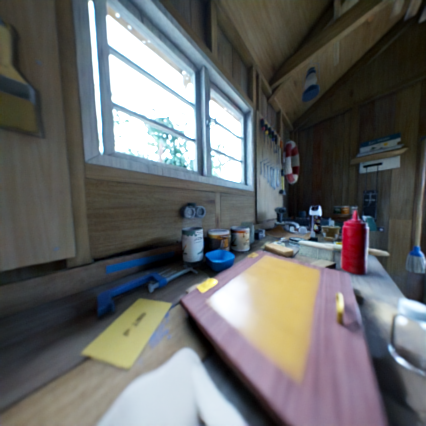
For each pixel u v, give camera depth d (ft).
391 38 3.791
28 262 0.886
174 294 0.994
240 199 2.863
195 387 0.407
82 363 0.557
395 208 4.062
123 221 1.309
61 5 0.987
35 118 0.864
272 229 3.631
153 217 1.521
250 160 3.199
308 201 5.809
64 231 0.999
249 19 2.645
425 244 3.701
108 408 0.428
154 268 1.442
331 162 5.147
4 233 0.819
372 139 4.333
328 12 2.914
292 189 6.062
